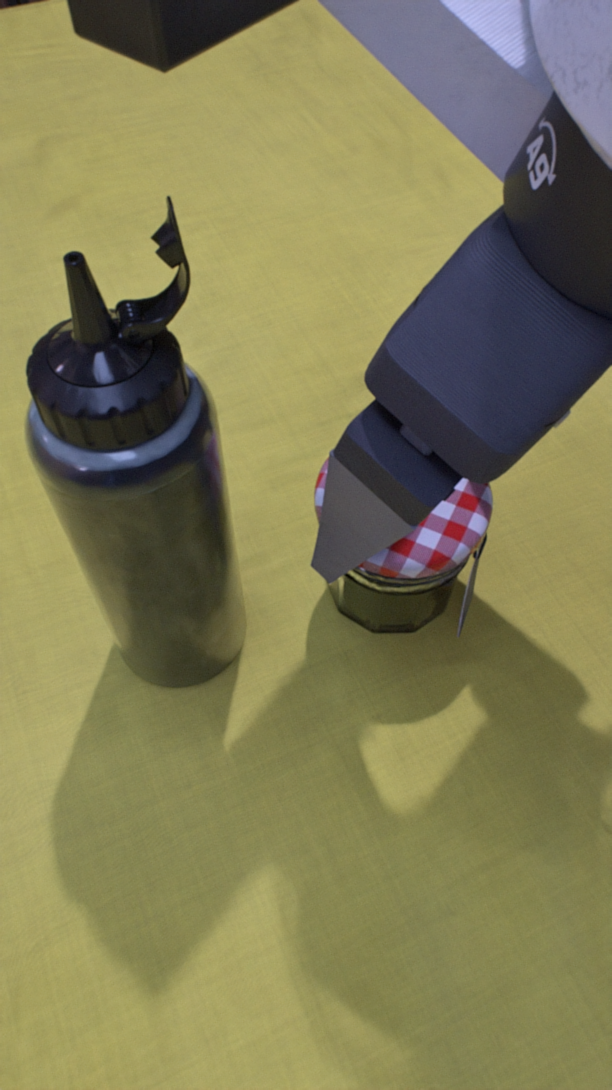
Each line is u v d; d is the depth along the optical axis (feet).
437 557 1.002
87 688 1.157
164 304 0.717
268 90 2.051
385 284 1.642
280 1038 0.922
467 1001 0.942
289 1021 0.931
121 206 1.788
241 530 1.308
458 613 1.222
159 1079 0.902
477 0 0.583
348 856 1.029
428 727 1.123
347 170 1.861
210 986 0.951
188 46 0.567
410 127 1.956
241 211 1.778
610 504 1.334
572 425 1.430
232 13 0.583
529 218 0.585
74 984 0.953
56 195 1.810
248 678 1.165
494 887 1.009
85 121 1.975
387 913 0.993
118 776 1.087
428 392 0.608
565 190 0.548
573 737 1.115
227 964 0.963
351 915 0.992
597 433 1.419
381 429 0.668
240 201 1.798
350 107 2.007
